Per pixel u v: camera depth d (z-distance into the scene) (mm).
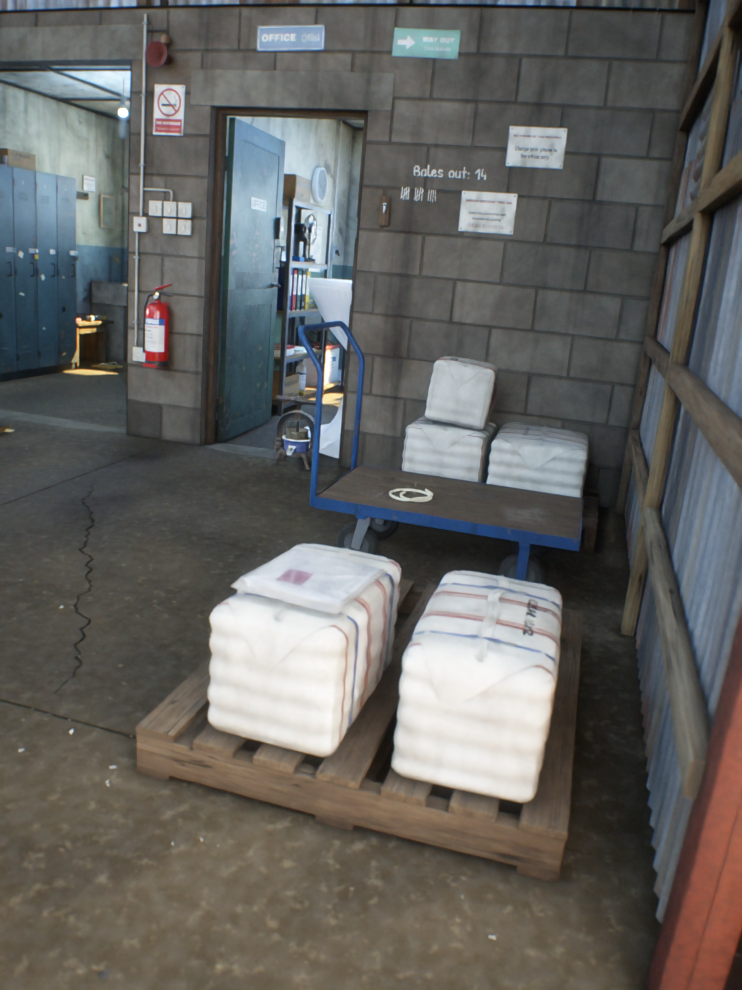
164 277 4882
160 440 5163
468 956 1434
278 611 1754
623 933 1513
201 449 5021
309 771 1761
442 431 3988
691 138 3714
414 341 4562
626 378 4297
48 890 1493
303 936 1448
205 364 4986
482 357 4480
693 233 2487
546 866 1631
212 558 3245
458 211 4318
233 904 1508
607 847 1754
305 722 1737
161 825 1703
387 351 4618
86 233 8203
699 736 1327
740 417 1573
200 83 4518
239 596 1825
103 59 4636
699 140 3313
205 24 4429
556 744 1911
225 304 4981
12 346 6772
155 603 2785
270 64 4389
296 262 6115
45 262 7005
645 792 1962
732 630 1369
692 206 2627
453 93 4172
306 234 7098
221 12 4389
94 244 8365
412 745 1686
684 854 1287
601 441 4415
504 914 1541
